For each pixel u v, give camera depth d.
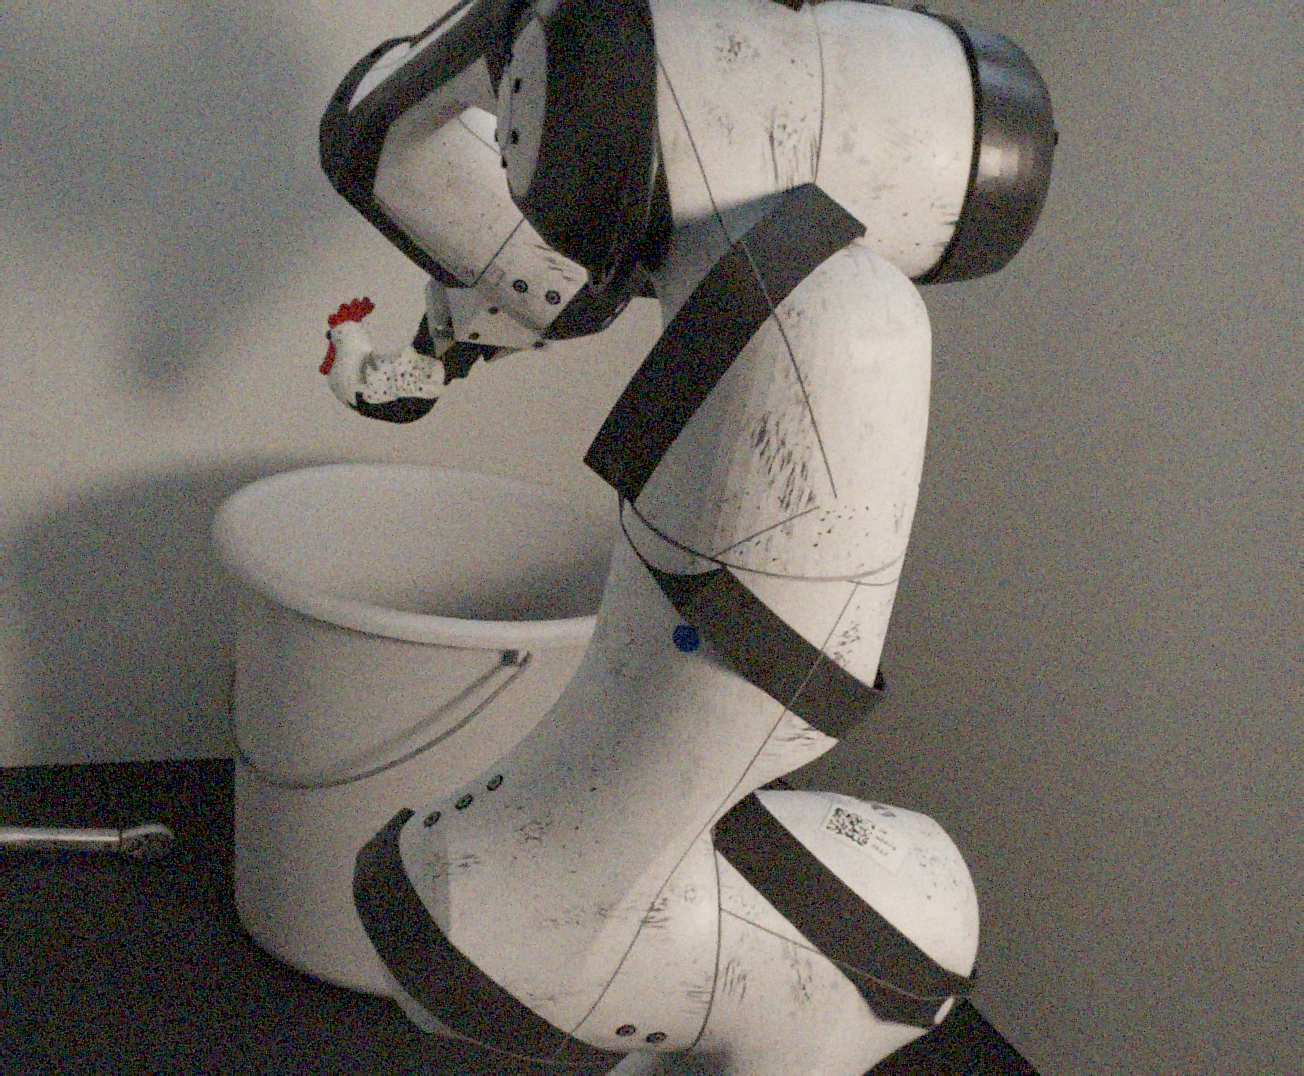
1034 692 1.787
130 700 2.018
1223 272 1.598
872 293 1.006
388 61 1.417
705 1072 1.153
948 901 1.143
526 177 1.047
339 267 1.959
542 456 2.076
